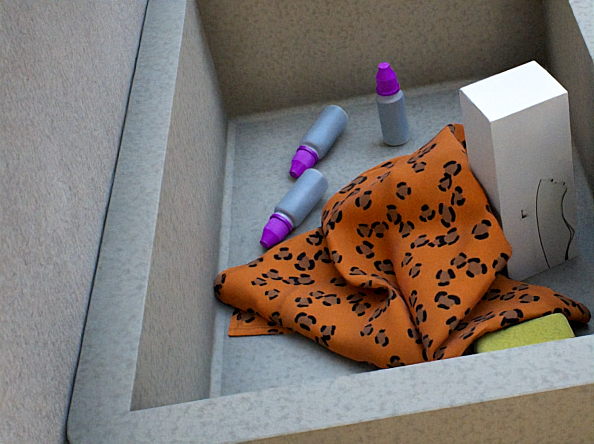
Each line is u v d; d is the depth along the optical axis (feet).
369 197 2.605
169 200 2.347
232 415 1.792
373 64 3.192
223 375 2.479
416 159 2.609
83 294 2.037
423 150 2.652
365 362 2.429
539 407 1.779
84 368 1.912
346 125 3.166
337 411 1.773
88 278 2.080
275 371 2.470
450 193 2.508
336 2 3.069
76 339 1.959
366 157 3.038
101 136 2.316
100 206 2.229
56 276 1.910
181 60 2.708
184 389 2.213
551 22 3.039
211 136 2.936
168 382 2.101
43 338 1.802
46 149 1.964
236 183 3.017
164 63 2.663
